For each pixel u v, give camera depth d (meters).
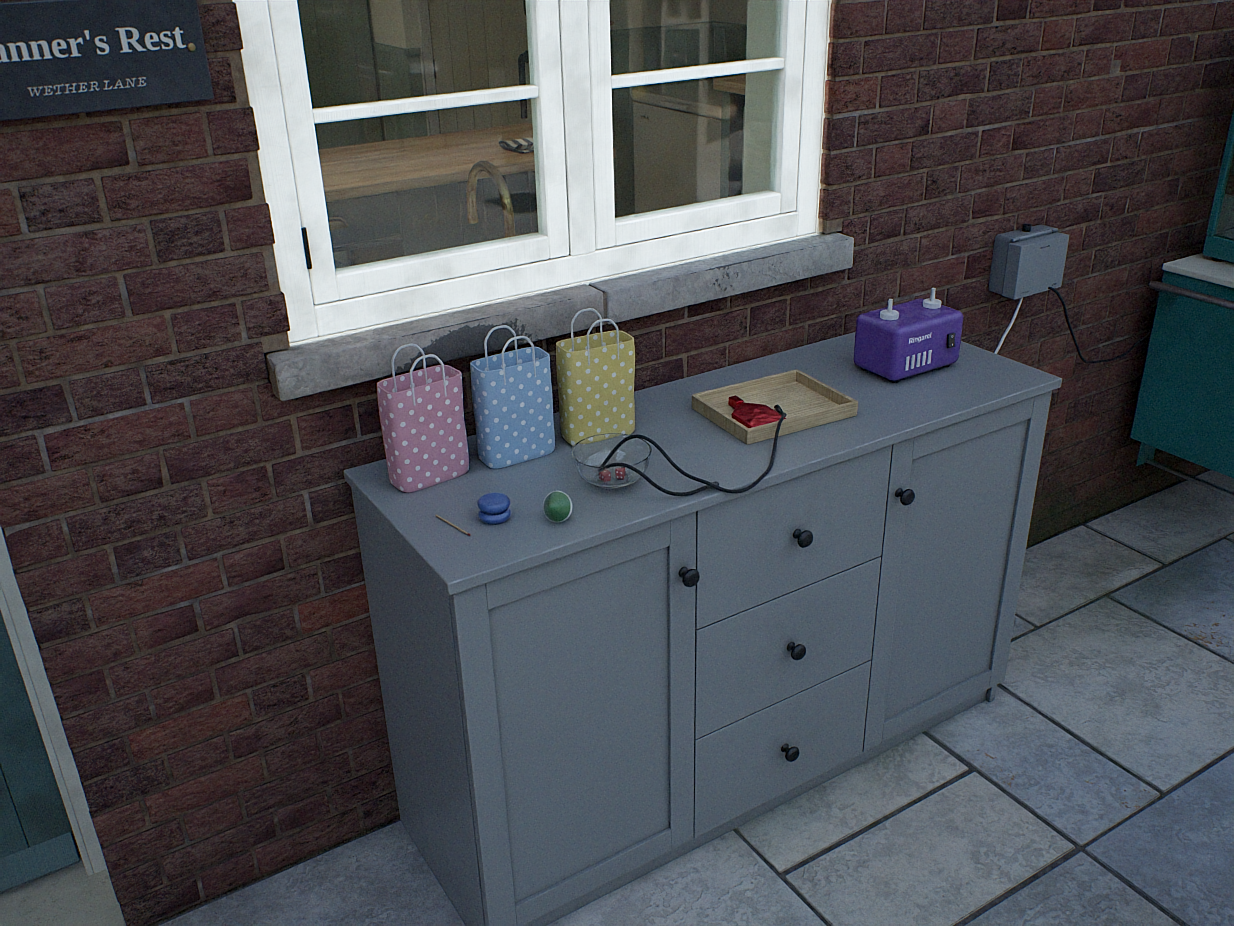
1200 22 2.870
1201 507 3.542
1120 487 3.520
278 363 1.845
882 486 2.148
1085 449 3.328
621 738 2.028
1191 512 3.515
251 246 1.794
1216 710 2.663
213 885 2.221
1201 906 2.151
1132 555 3.297
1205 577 3.180
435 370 1.948
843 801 2.426
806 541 2.038
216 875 2.216
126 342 1.746
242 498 1.947
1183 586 3.142
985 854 2.282
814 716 2.309
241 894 2.239
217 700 2.074
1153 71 2.845
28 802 2.215
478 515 1.832
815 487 2.045
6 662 2.087
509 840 1.971
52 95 1.552
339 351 1.894
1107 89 2.773
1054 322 3.014
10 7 1.488
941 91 2.475
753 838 2.337
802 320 2.508
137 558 1.885
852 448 2.043
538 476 1.973
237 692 2.090
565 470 1.991
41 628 1.842
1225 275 2.963
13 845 2.232
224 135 1.710
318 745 2.235
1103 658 2.855
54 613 1.845
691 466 1.992
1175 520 3.473
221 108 1.696
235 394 1.871
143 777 2.047
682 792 2.169
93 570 1.852
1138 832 2.324
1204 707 2.674
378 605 2.089
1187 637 2.933
